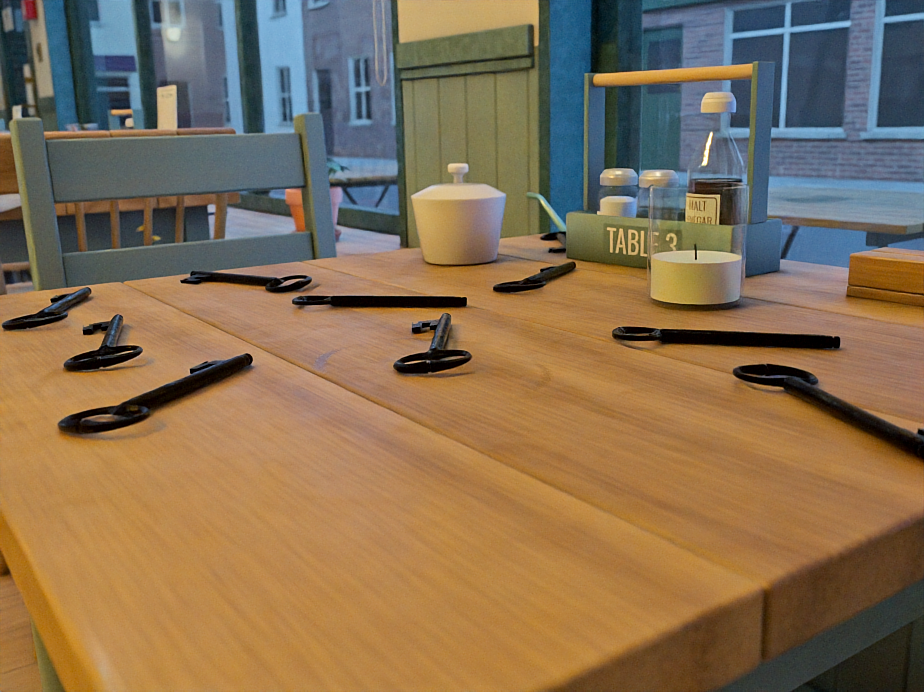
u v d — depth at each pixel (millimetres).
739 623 268
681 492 341
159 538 313
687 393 461
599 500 336
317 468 373
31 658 1590
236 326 637
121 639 252
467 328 615
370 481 358
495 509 330
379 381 495
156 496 348
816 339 538
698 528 311
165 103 2041
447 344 573
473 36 1636
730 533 307
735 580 276
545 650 242
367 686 228
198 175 1192
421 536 310
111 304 726
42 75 4612
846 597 299
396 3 1853
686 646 255
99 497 349
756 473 357
